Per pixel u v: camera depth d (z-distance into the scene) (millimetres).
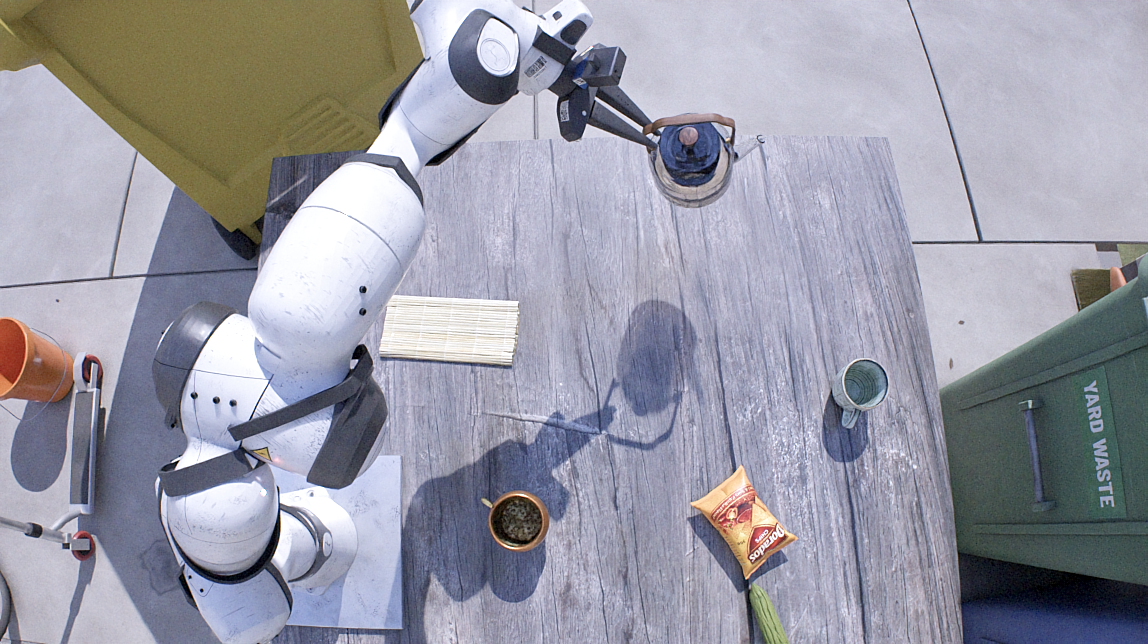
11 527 1414
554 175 1257
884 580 1048
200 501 495
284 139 1641
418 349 1149
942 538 1067
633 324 1175
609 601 1044
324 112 1669
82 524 1739
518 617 1036
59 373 1780
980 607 1561
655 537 1073
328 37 1491
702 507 1048
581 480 1099
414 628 1028
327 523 983
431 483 1096
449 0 651
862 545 1066
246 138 1566
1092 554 1082
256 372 505
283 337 476
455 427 1123
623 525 1079
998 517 1456
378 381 1144
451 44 635
